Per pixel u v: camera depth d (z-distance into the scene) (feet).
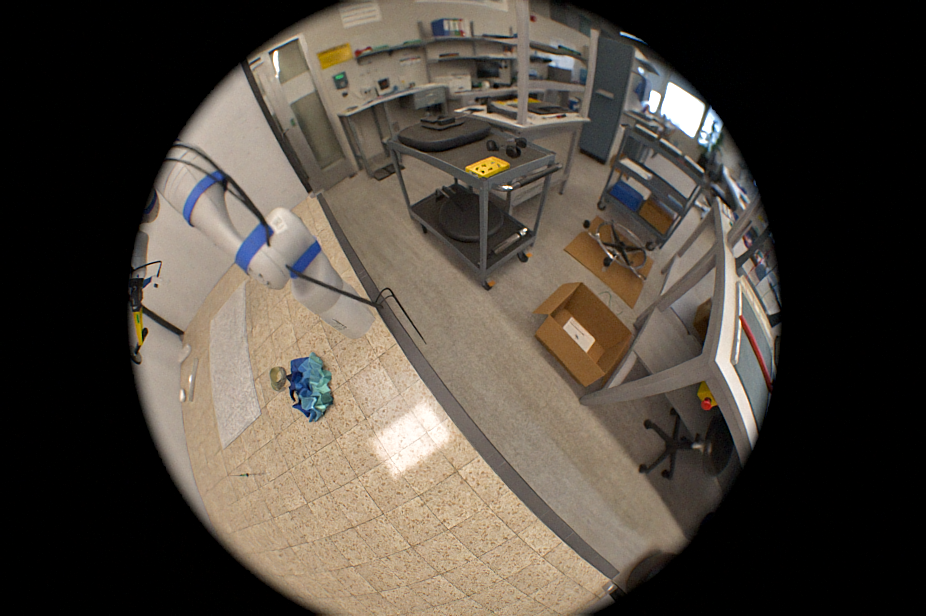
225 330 1.807
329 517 0.969
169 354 1.467
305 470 1.141
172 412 1.073
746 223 0.770
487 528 0.929
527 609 0.473
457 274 4.845
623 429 3.001
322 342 1.606
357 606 0.492
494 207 4.386
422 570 0.776
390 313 1.669
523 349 3.973
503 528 0.917
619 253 4.452
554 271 4.652
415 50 4.464
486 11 3.213
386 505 1.040
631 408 3.142
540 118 3.122
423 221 4.632
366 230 5.898
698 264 1.943
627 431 2.962
